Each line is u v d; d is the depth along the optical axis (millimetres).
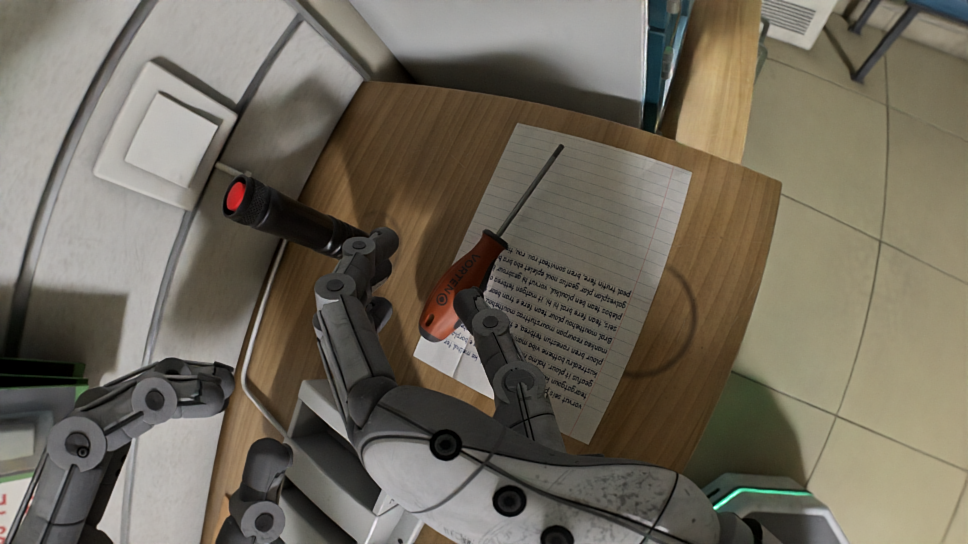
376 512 169
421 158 267
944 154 677
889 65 790
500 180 241
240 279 272
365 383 98
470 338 225
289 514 187
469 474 78
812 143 884
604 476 74
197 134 180
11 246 104
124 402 71
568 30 212
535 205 229
